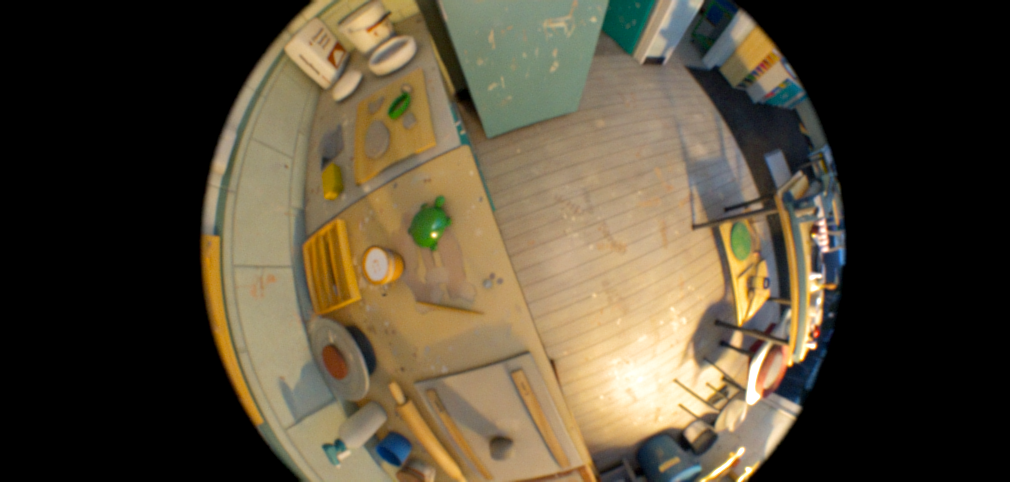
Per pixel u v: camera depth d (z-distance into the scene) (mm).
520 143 1181
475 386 356
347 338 309
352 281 382
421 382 360
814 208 225
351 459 229
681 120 1158
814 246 305
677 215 1105
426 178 408
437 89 430
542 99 899
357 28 307
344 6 245
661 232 1101
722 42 785
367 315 389
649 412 1000
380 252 332
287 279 318
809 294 299
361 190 415
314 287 389
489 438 343
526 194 1153
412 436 359
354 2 260
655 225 1107
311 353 315
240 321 138
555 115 1069
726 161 1117
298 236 387
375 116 421
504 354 372
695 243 1084
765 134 1118
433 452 315
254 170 222
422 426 335
